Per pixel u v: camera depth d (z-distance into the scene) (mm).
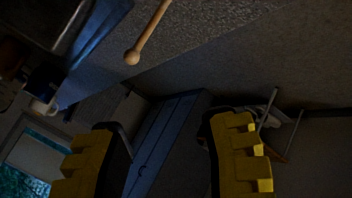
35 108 1372
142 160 3267
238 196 102
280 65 2108
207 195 2932
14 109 3532
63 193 116
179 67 2910
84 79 881
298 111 2550
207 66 2622
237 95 2851
